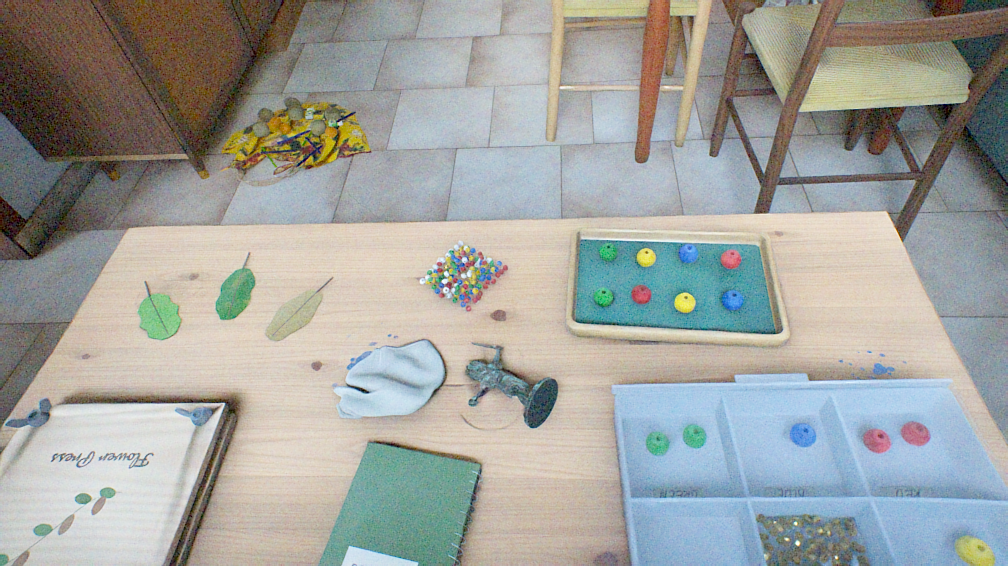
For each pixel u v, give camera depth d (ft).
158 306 2.289
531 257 2.309
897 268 2.149
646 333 1.989
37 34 4.986
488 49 7.654
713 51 7.230
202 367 2.108
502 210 5.831
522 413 1.904
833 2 3.567
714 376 1.936
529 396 1.781
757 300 2.078
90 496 1.738
